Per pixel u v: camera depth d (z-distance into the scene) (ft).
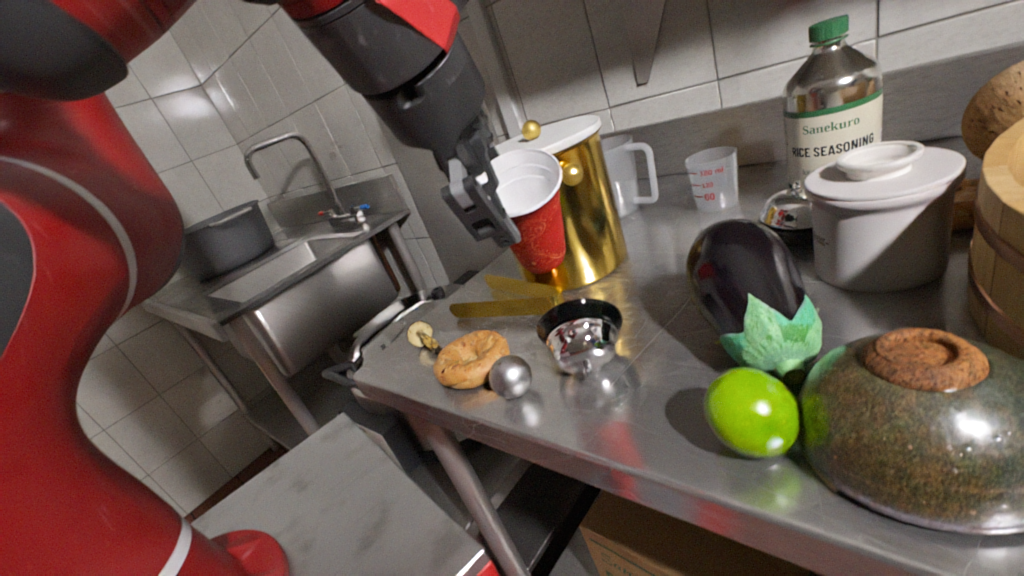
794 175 1.877
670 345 1.448
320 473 1.689
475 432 1.534
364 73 0.858
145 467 6.051
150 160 5.912
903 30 1.943
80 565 0.934
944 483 0.734
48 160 1.038
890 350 0.854
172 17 0.633
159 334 6.081
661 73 2.613
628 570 2.391
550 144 1.706
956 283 1.248
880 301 1.289
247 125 6.099
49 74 0.534
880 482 0.795
